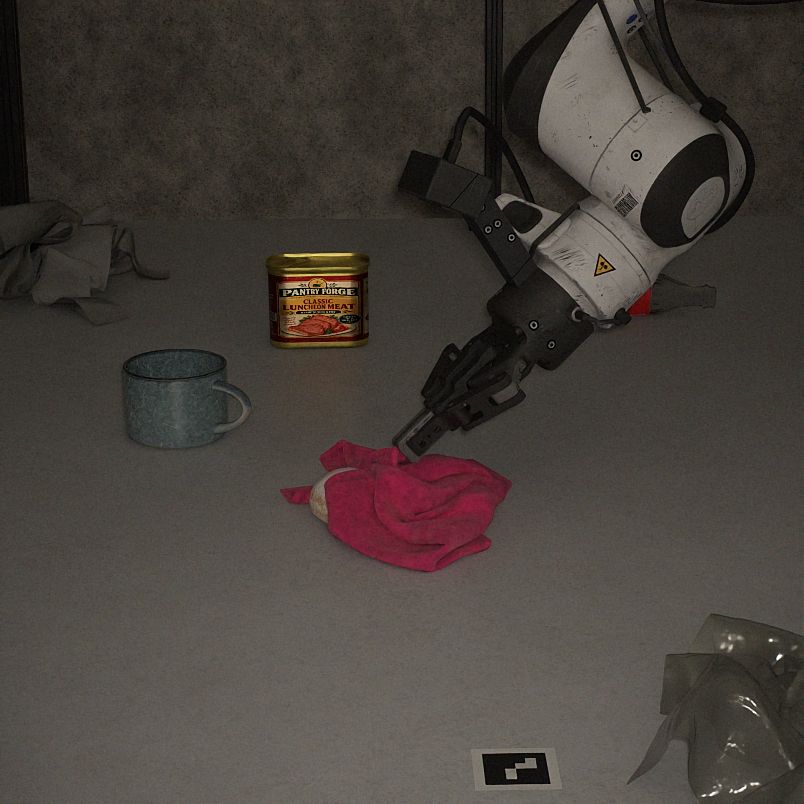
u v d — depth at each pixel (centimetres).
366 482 154.4
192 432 171.7
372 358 197.0
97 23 270.4
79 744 122.6
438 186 149.7
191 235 245.0
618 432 175.9
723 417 179.5
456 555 148.6
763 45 271.3
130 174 276.9
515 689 129.2
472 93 273.3
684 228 150.4
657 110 147.4
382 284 223.0
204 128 274.9
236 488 163.6
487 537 153.4
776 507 158.9
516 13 270.0
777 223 248.9
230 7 269.7
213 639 136.6
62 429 177.7
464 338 203.2
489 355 155.5
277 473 166.9
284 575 146.8
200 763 120.3
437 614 140.2
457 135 153.6
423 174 151.4
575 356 197.1
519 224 157.8
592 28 149.5
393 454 156.6
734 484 163.7
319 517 155.1
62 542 153.0
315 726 124.6
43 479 165.9
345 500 152.3
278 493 162.5
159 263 232.3
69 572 147.6
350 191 277.6
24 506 160.2
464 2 269.5
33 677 131.3
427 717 125.7
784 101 273.7
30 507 159.9
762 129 274.9
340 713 126.3
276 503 160.4
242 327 207.4
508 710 126.5
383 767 119.7
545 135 151.0
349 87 273.1
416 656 133.9
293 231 246.6
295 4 269.6
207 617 140.0
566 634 137.0
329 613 140.5
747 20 270.2
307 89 273.2
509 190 277.6
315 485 155.9
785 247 237.5
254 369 193.8
